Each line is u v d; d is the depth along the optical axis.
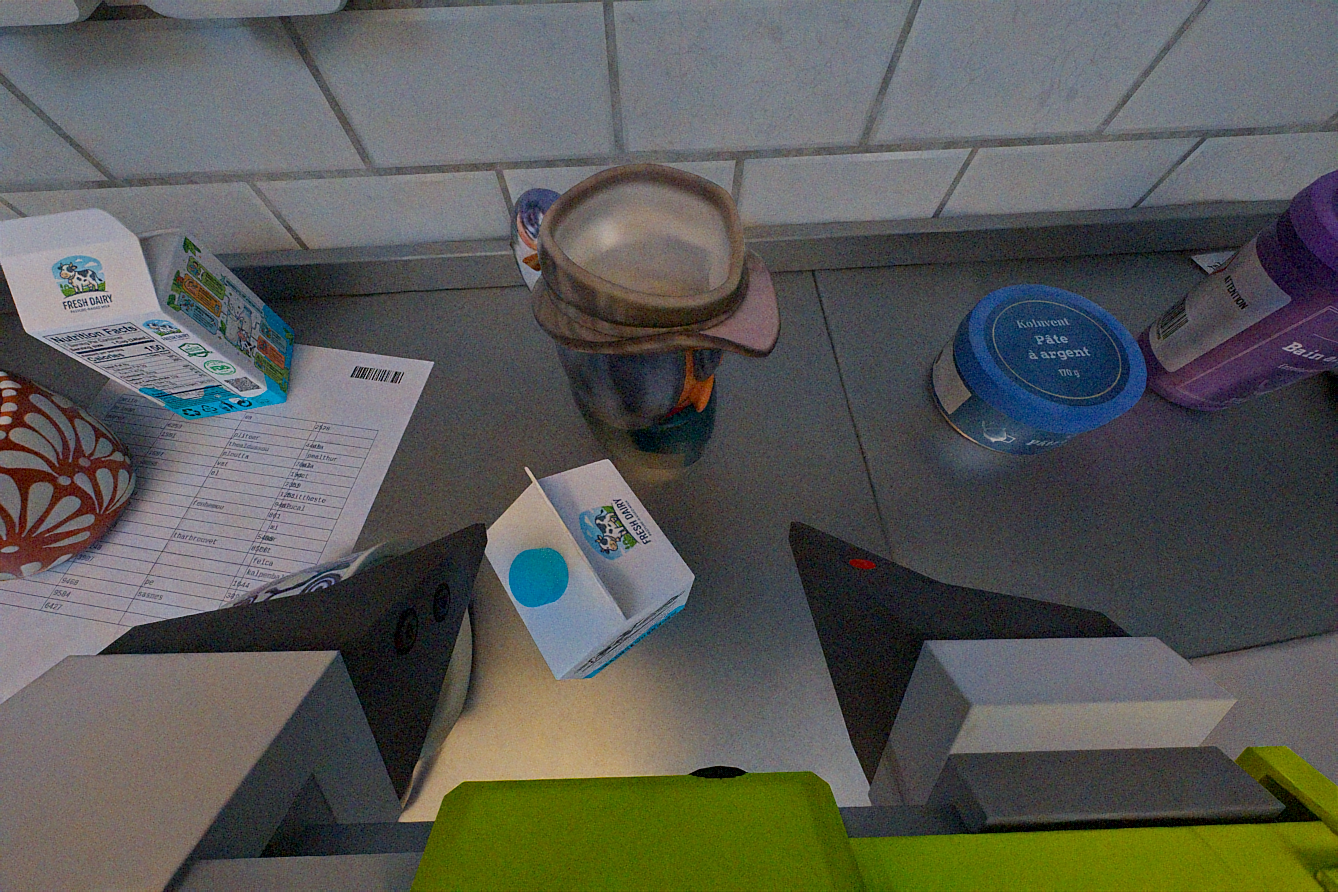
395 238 0.316
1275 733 0.218
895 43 0.236
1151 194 0.327
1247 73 0.259
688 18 0.221
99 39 0.213
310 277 0.318
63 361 0.312
